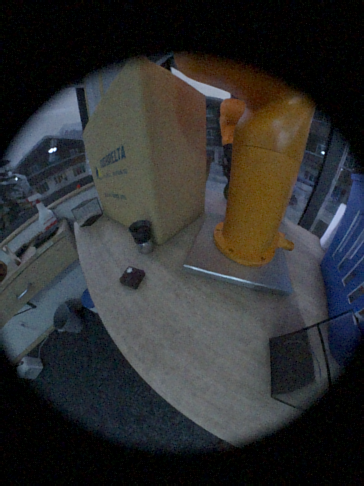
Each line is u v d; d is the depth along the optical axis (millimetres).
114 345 689
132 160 127
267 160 73
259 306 128
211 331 115
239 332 109
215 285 159
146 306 141
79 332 708
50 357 427
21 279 236
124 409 305
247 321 117
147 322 126
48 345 504
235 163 106
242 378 68
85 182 662
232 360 86
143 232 177
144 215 194
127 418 254
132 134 94
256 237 139
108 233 270
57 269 414
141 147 103
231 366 81
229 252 169
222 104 135
